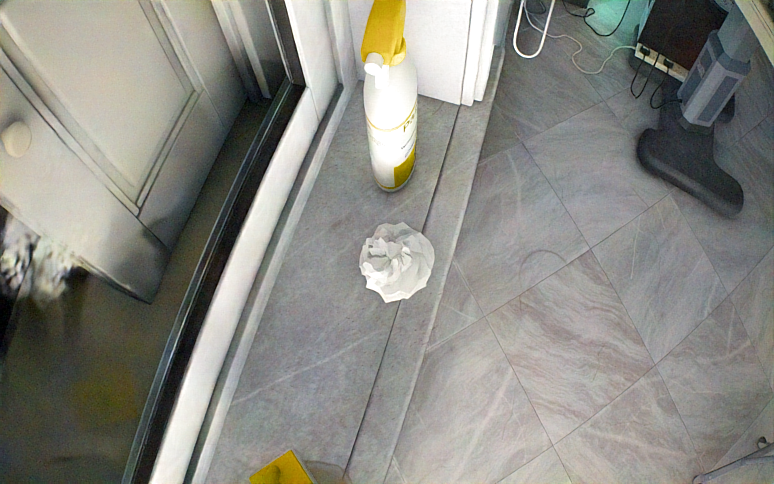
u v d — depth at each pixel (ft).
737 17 3.901
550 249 5.273
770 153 5.599
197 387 1.532
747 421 4.314
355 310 1.855
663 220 5.315
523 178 5.605
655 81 5.988
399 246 1.717
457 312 5.086
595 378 4.725
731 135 5.728
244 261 1.683
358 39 2.005
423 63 2.008
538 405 4.678
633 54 5.996
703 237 5.199
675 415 4.478
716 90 4.742
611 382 4.693
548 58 6.265
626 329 4.884
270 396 1.751
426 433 4.657
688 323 4.837
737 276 4.978
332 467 1.647
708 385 4.548
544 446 4.519
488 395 4.755
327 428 1.700
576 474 4.378
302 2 1.517
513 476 4.435
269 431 1.703
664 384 4.620
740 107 5.912
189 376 1.459
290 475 1.582
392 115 1.569
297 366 1.788
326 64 1.907
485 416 4.680
